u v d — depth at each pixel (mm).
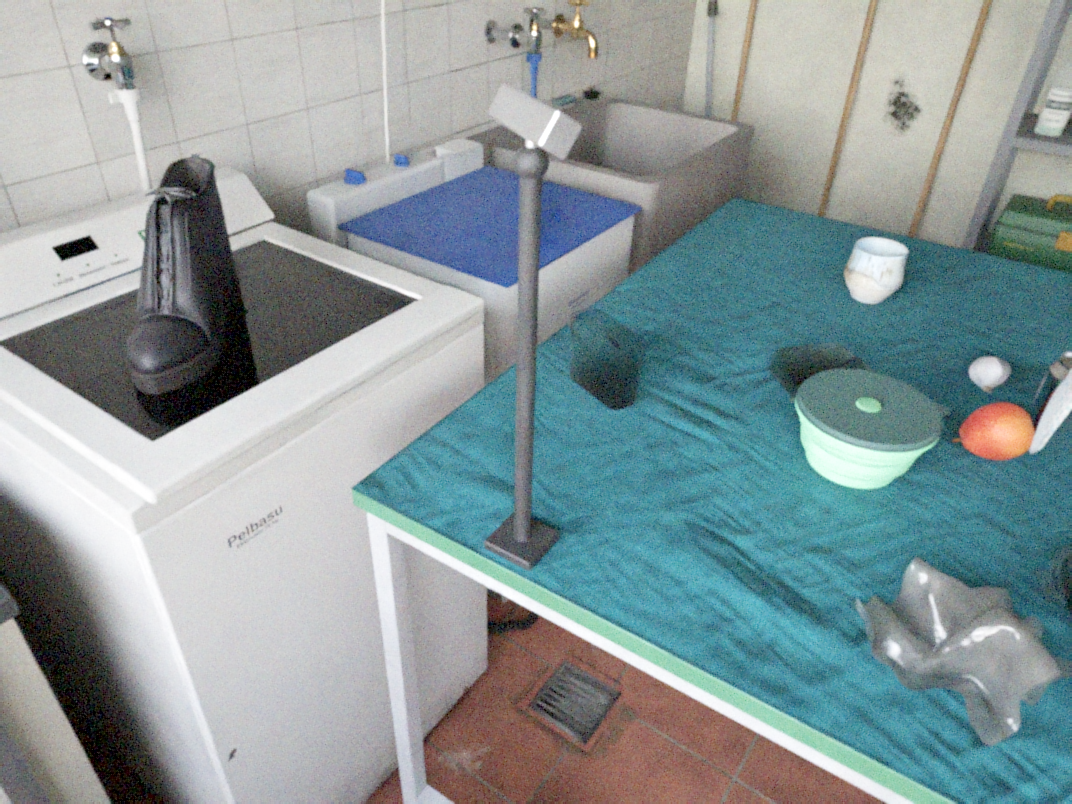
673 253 1500
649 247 1903
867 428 903
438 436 1012
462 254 1486
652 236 1890
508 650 1793
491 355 1493
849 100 2632
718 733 1636
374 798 1507
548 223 1621
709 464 979
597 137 2385
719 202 2173
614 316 1289
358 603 1215
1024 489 954
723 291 1373
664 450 1000
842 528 891
